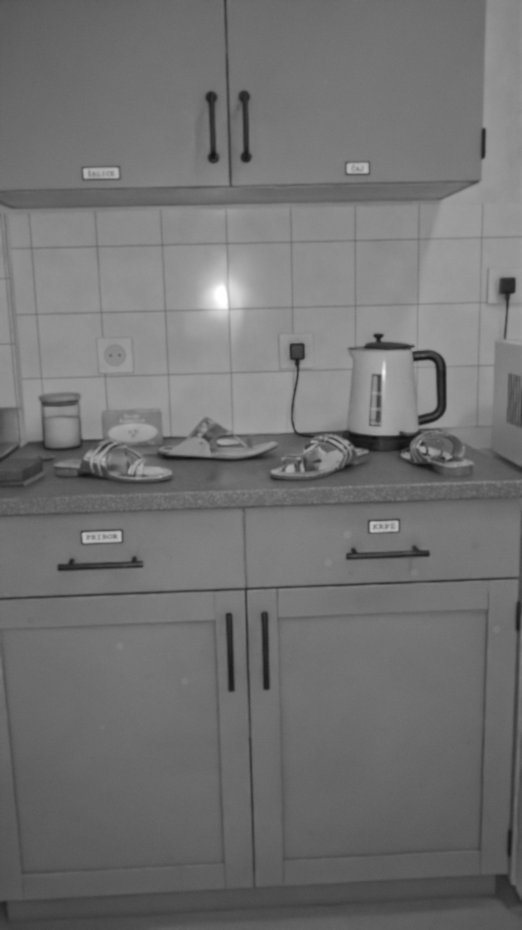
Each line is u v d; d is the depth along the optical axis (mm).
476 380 2011
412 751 1570
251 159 1609
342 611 1502
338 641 1519
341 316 1966
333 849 1603
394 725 1557
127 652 1505
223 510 1455
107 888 1590
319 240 1929
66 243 1905
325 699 1541
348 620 1512
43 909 1667
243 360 1975
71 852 1578
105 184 1606
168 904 1677
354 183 1629
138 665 1510
